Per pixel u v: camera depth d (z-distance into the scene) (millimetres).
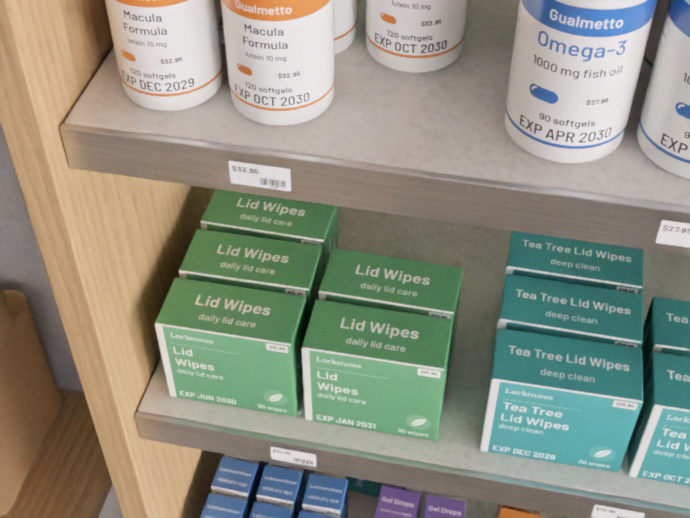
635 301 708
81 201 597
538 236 754
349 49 601
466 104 563
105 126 551
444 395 753
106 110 561
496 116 555
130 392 732
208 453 979
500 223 532
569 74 485
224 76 583
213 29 542
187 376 733
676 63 481
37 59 517
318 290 758
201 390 742
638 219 510
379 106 562
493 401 677
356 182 533
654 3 472
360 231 880
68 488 1170
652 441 671
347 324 694
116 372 697
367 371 684
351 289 717
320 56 527
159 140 542
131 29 522
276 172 539
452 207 531
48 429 1218
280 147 537
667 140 508
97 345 663
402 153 533
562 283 720
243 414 744
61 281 623
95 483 1175
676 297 823
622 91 497
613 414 662
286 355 691
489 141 540
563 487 701
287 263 736
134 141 546
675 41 477
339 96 568
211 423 739
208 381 732
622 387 655
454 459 716
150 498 816
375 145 538
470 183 517
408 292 715
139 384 749
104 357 673
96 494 1165
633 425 666
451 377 767
